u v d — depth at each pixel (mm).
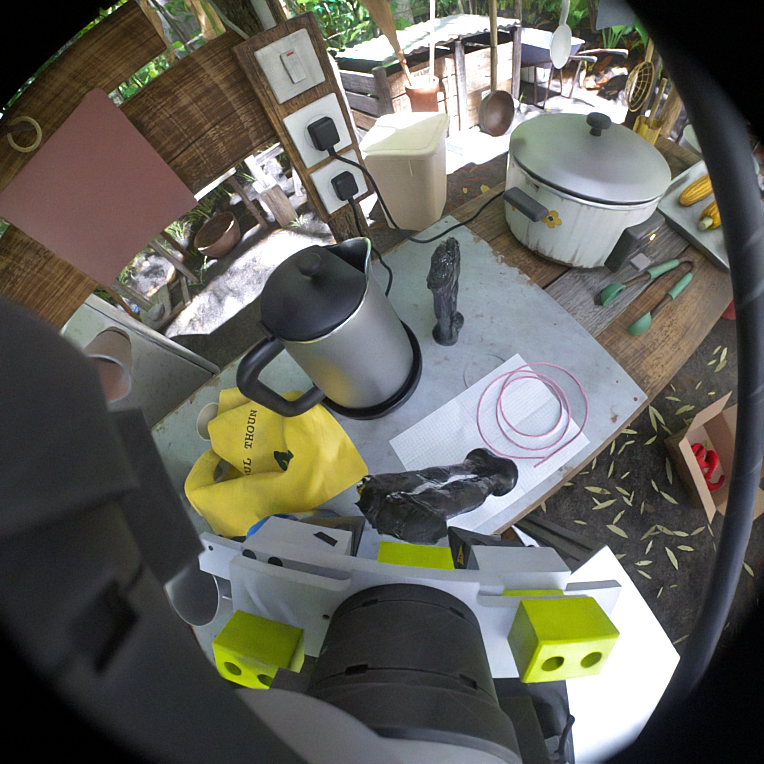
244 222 2127
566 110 1743
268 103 290
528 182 349
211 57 229
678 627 618
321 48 259
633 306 386
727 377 865
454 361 438
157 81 219
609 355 373
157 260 2273
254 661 73
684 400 912
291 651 79
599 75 1669
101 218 207
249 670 73
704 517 735
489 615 81
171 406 1228
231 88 271
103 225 213
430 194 1318
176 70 221
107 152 171
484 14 2091
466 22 1328
